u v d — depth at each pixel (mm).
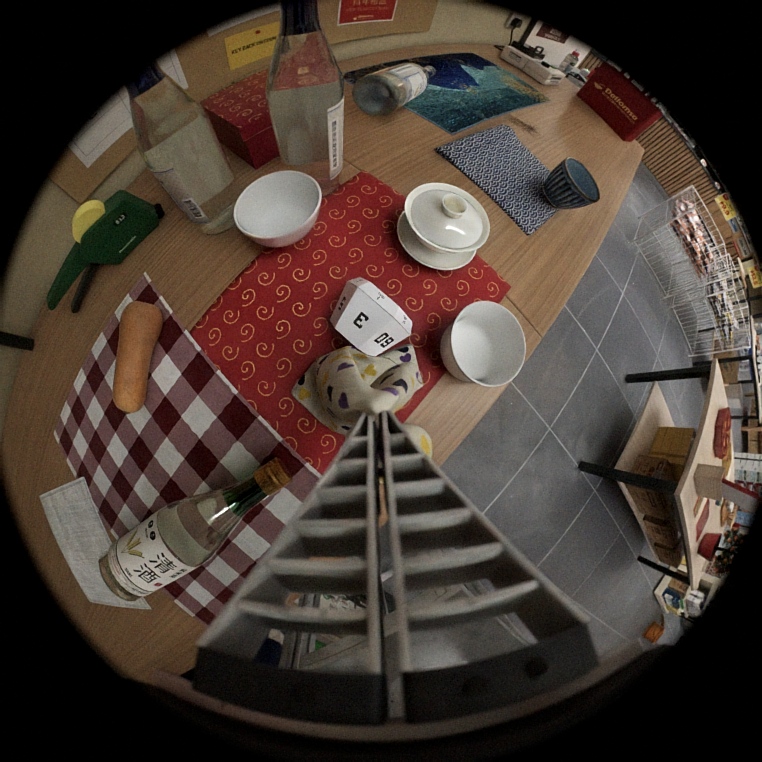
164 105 93
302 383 288
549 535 1280
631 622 1400
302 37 89
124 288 269
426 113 340
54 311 242
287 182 262
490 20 288
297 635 423
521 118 373
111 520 245
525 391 1295
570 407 1329
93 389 255
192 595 256
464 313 263
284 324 296
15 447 202
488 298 326
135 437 263
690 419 1547
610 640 1353
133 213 222
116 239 229
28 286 180
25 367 222
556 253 348
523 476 1272
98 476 248
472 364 312
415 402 308
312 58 112
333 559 287
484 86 371
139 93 66
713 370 701
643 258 1539
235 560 271
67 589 196
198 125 136
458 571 60
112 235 218
